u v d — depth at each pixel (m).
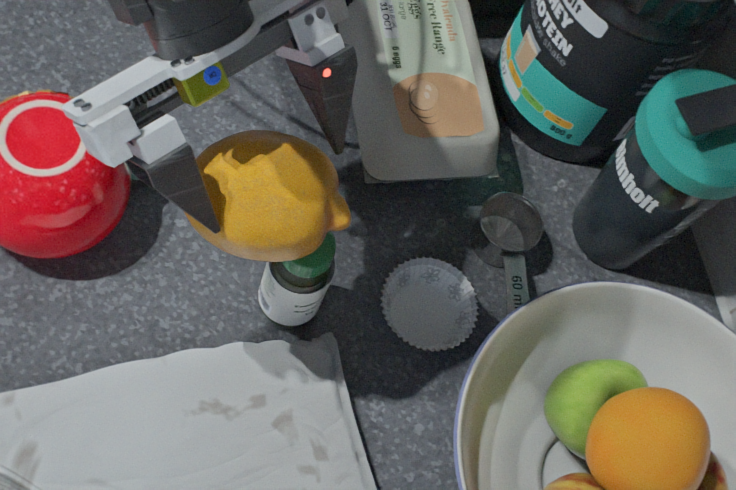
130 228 0.768
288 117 0.837
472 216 0.834
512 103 0.854
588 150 0.856
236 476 0.681
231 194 0.572
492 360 0.717
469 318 0.776
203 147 0.809
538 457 0.741
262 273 0.775
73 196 0.683
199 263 0.768
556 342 0.753
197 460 0.679
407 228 0.817
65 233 0.698
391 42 0.790
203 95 0.529
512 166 0.862
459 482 0.651
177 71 0.520
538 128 0.847
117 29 0.838
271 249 0.584
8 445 0.660
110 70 0.821
